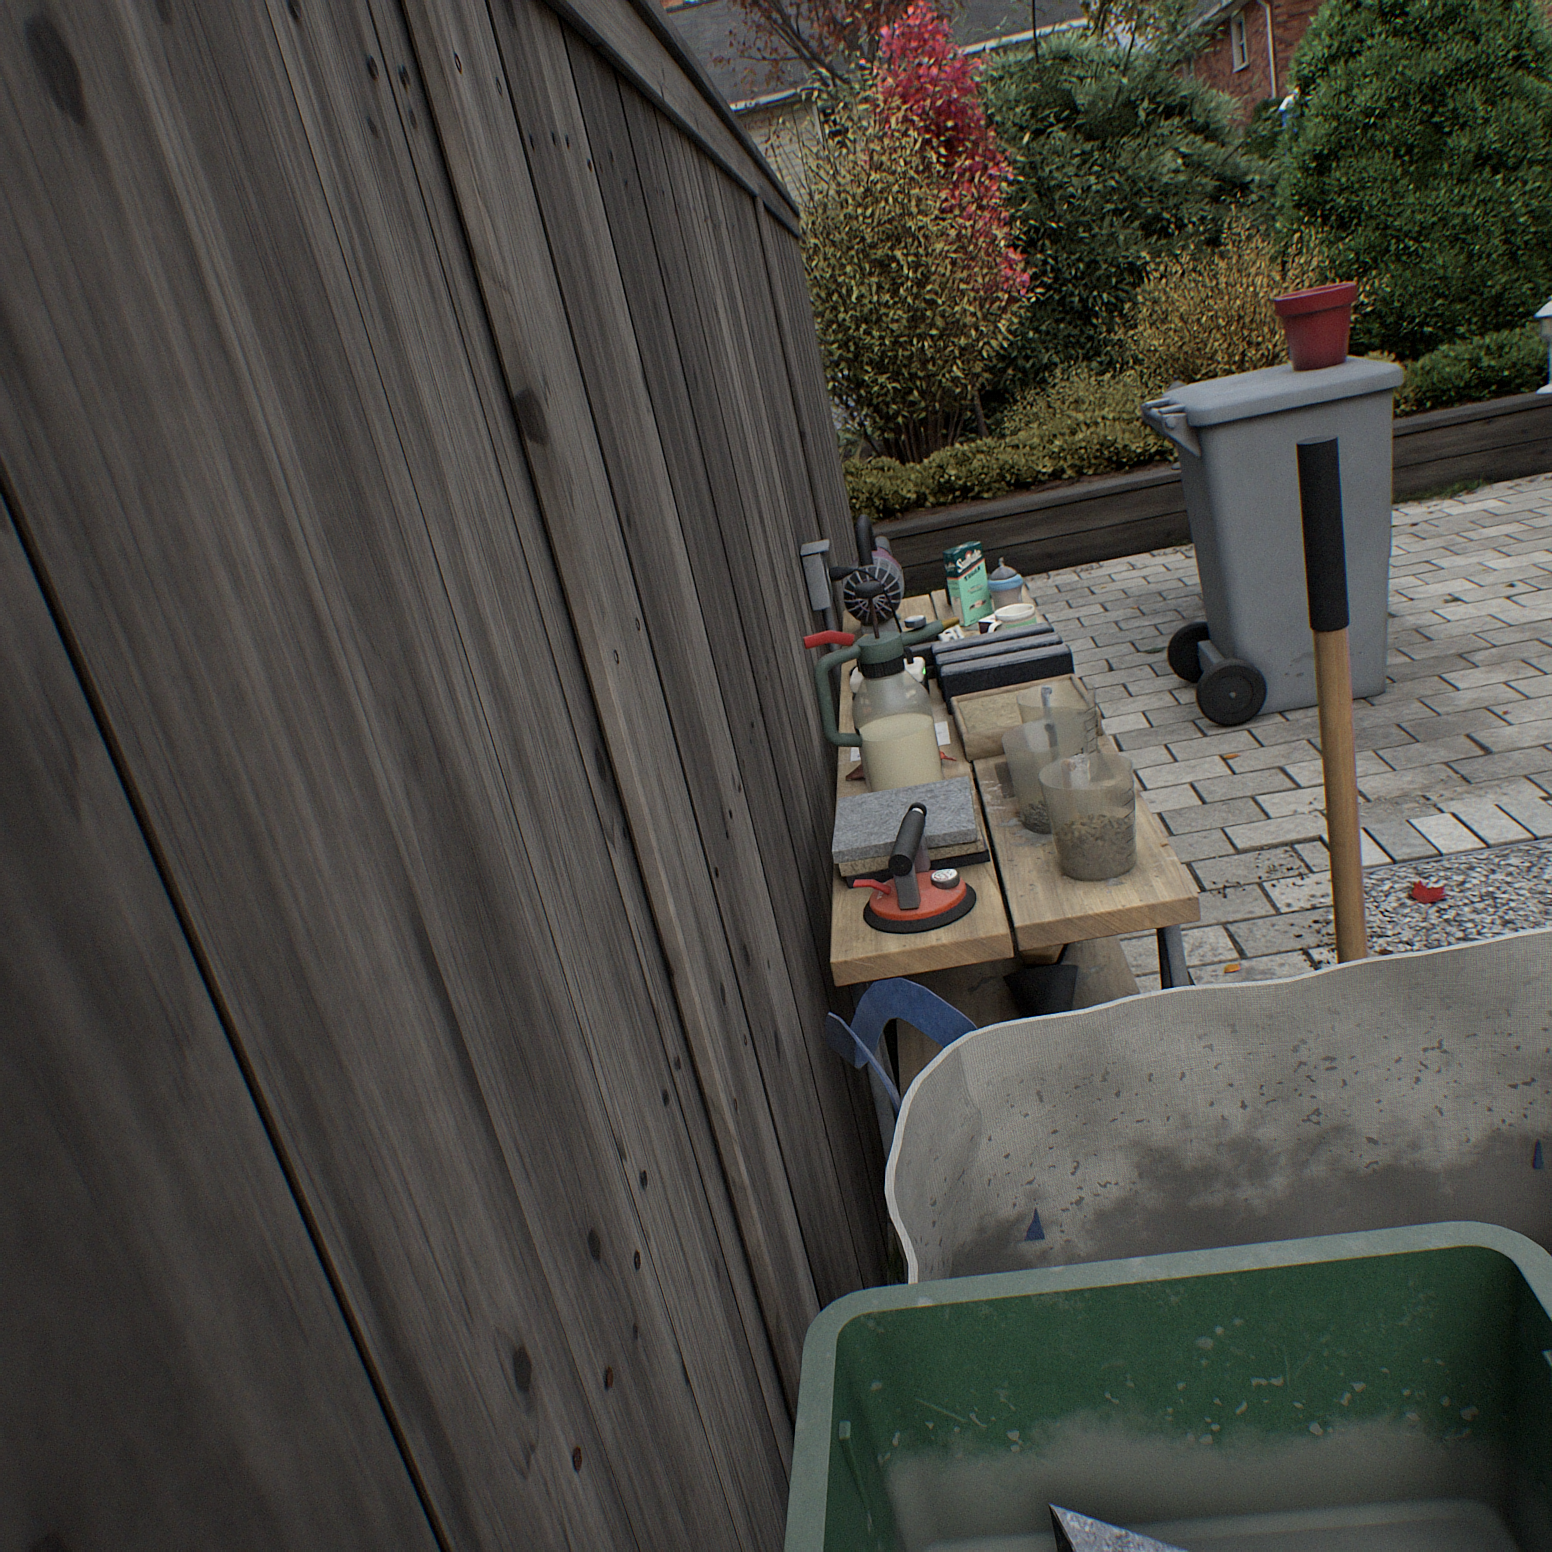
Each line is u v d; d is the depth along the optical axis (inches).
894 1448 25.19
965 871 70.24
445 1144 19.69
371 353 22.44
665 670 43.00
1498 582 180.42
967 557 116.77
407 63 27.54
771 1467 37.47
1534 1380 22.02
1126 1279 23.83
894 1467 25.21
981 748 85.50
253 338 18.31
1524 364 249.10
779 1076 50.81
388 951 18.95
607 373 42.32
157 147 16.66
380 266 23.78
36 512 12.99
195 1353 13.07
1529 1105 55.33
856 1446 22.88
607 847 32.12
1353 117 286.69
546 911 26.52
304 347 19.87
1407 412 255.71
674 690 43.89
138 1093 12.92
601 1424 24.30
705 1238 34.65
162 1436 12.39
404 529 22.51
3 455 12.66
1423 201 284.10
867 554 112.93
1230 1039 55.24
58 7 14.94
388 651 20.96
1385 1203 58.82
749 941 49.57
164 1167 13.11
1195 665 166.74
